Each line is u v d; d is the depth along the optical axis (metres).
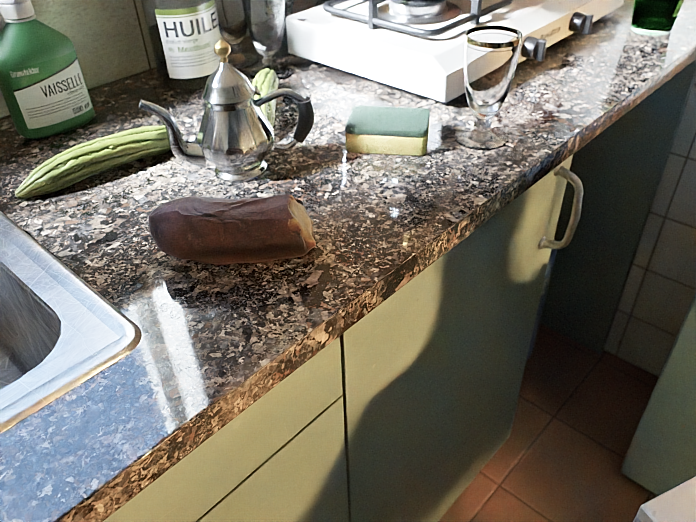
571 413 1.514
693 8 1.104
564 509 1.319
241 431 0.545
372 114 0.730
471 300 0.822
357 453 0.751
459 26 0.834
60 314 0.511
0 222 0.619
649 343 1.568
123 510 0.471
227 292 0.530
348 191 0.655
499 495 1.348
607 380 1.593
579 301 1.628
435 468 1.005
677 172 1.316
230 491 0.576
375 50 0.832
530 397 1.556
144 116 0.819
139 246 0.587
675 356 1.057
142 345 0.482
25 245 0.586
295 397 0.590
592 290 1.583
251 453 0.572
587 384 1.584
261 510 0.631
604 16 1.089
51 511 0.375
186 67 0.859
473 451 1.131
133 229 0.610
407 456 0.885
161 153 0.732
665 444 1.163
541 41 0.870
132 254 0.577
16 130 0.794
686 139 1.272
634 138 1.322
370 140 0.708
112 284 0.543
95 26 0.865
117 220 0.623
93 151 0.672
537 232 0.904
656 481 1.223
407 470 0.909
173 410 0.431
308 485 0.687
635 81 0.861
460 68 0.790
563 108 0.801
